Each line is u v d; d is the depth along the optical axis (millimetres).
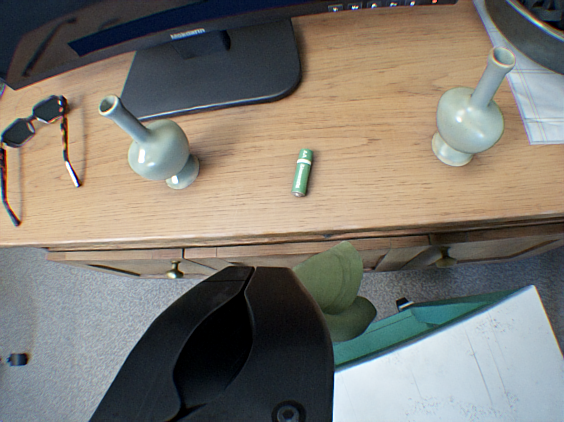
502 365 221
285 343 94
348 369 246
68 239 374
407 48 366
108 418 71
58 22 304
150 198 368
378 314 834
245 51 391
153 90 402
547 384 208
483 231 467
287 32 388
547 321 223
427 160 320
